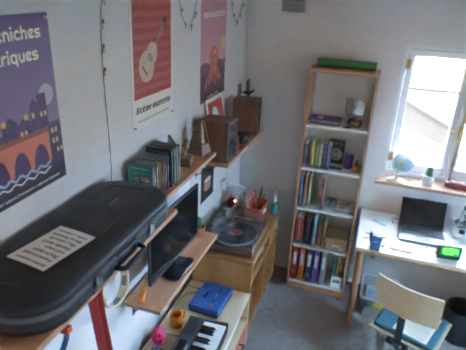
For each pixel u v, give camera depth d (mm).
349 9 3198
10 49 1300
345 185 3652
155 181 2006
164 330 2624
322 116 3405
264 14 3393
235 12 3147
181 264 2495
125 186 1788
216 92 3038
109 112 1845
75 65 1591
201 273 3047
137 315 2422
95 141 1784
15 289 1171
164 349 2488
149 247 2123
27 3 1334
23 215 1465
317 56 3384
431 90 3388
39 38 1402
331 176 3662
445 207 3337
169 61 2288
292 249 3756
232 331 2645
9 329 1140
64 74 1543
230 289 2914
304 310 3611
